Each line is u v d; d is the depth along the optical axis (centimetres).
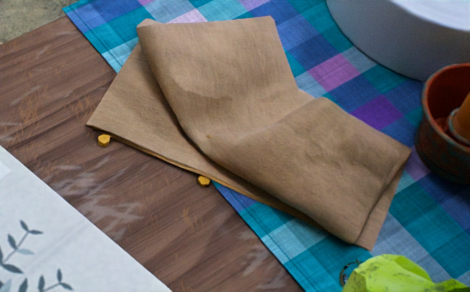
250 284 60.4
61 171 63.3
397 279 54.7
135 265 59.6
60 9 167.9
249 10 72.4
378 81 70.0
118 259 59.7
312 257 61.7
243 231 62.3
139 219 62.0
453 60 68.2
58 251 59.6
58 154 64.0
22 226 60.3
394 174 64.8
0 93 66.2
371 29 69.4
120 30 70.1
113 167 63.9
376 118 68.2
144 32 65.3
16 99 66.1
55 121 65.4
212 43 66.0
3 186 61.7
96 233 60.5
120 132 64.9
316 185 61.0
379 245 62.6
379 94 69.3
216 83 65.3
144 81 67.4
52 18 166.7
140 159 64.5
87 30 69.8
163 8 71.6
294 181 61.3
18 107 65.7
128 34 70.0
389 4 67.1
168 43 65.1
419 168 66.2
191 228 62.1
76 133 65.1
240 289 60.1
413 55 68.7
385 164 62.1
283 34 71.5
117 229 61.5
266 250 61.8
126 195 62.9
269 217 62.9
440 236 63.5
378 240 62.8
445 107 68.1
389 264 55.8
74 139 64.8
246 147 62.4
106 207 62.2
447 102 67.8
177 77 64.8
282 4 73.1
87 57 68.7
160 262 60.5
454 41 66.8
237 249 61.6
